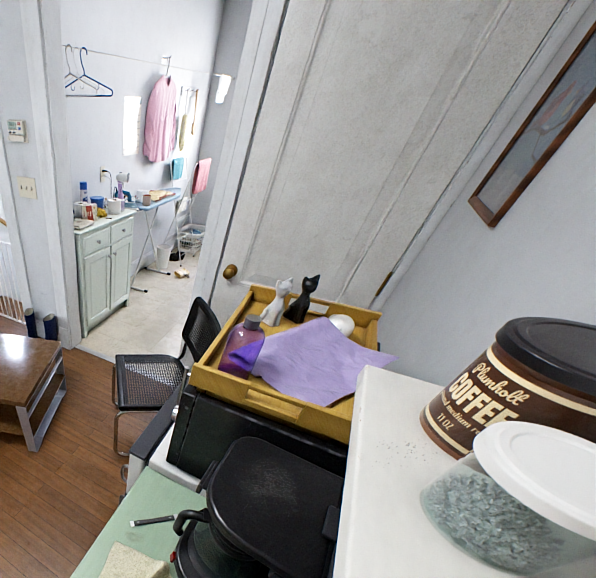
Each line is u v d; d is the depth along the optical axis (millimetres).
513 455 188
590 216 454
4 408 1951
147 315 3161
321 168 1199
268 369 606
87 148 2481
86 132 2408
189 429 688
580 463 185
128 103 2663
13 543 1507
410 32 926
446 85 947
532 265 527
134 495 736
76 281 2404
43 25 1437
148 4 2419
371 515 234
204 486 471
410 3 899
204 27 3142
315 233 1324
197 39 3124
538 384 218
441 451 278
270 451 482
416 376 744
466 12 861
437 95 965
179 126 3483
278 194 1321
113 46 2300
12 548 1490
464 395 262
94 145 2531
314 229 1318
